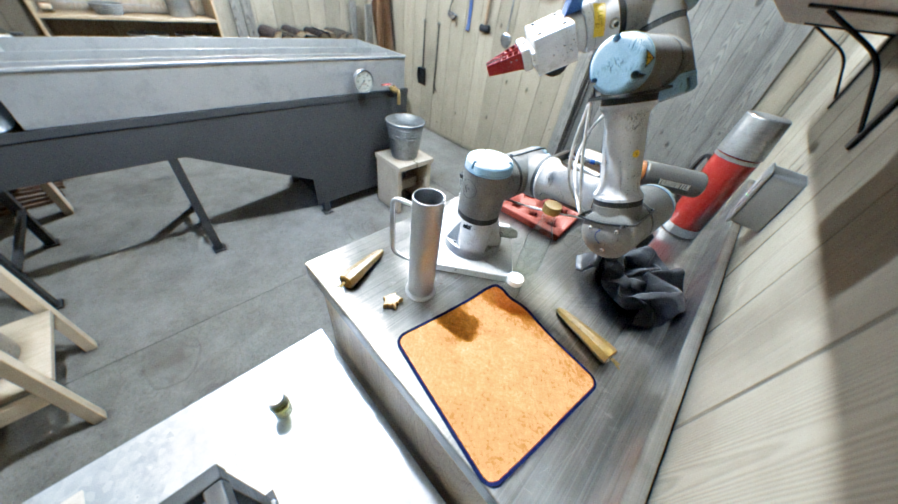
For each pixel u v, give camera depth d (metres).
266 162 1.681
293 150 1.751
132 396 1.145
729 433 0.246
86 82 1.088
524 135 2.787
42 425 1.042
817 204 0.404
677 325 0.523
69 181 2.109
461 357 0.473
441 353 0.474
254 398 0.608
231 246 1.811
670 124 2.050
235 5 2.777
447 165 3.001
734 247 0.641
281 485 0.510
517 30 2.448
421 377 0.441
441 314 0.531
